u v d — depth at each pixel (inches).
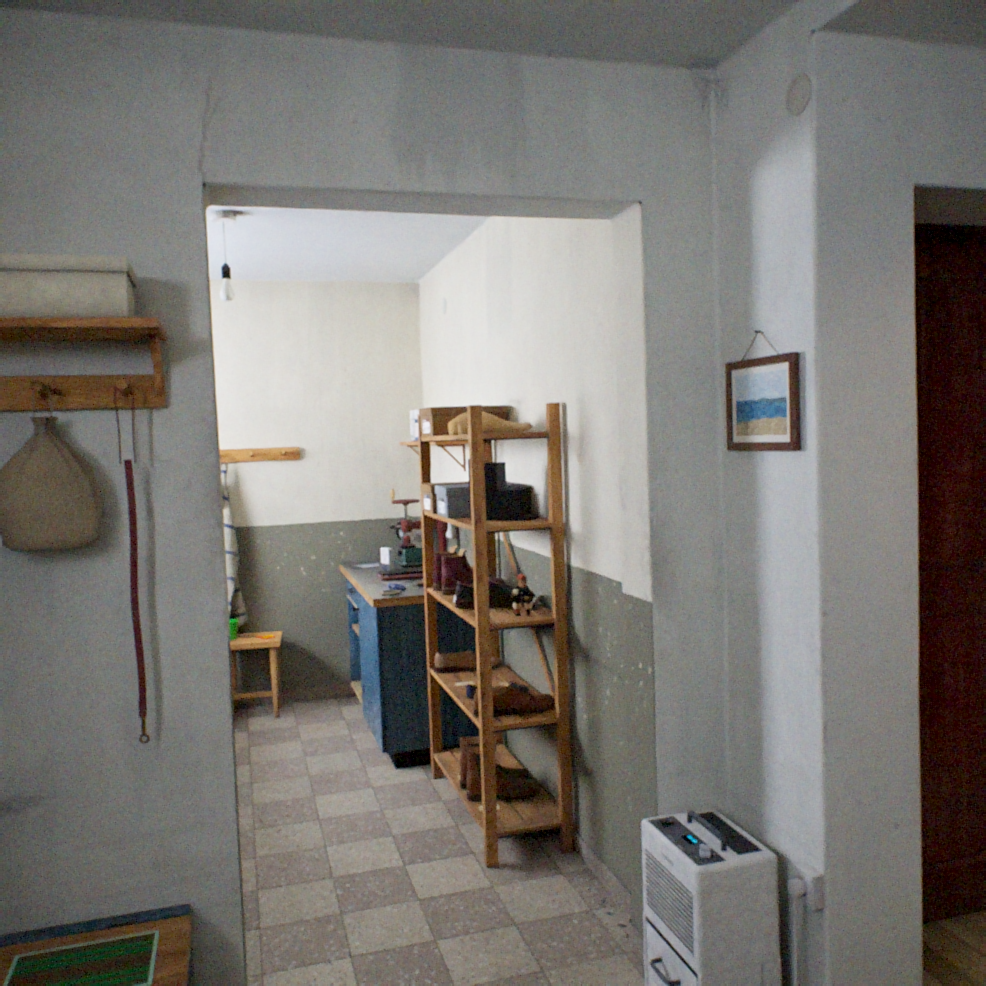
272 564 204.25
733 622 95.35
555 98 88.99
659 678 94.93
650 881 92.09
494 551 157.93
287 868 125.82
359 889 119.16
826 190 79.08
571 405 121.19
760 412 87.44
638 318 93.96
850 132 79.46
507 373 147.98
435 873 122.80
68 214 77.22
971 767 106.70
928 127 81.72
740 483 92.57
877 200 80.59
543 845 130.00
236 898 83.63
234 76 80.48
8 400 75.82
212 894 83.01
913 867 84.83
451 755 154.94
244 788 155.84
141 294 79.11
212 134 80.16
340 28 80.83
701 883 82.53
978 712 106.64
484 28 81.74
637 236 93.17
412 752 163.03
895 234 81.30
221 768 82.80
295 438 204.57
